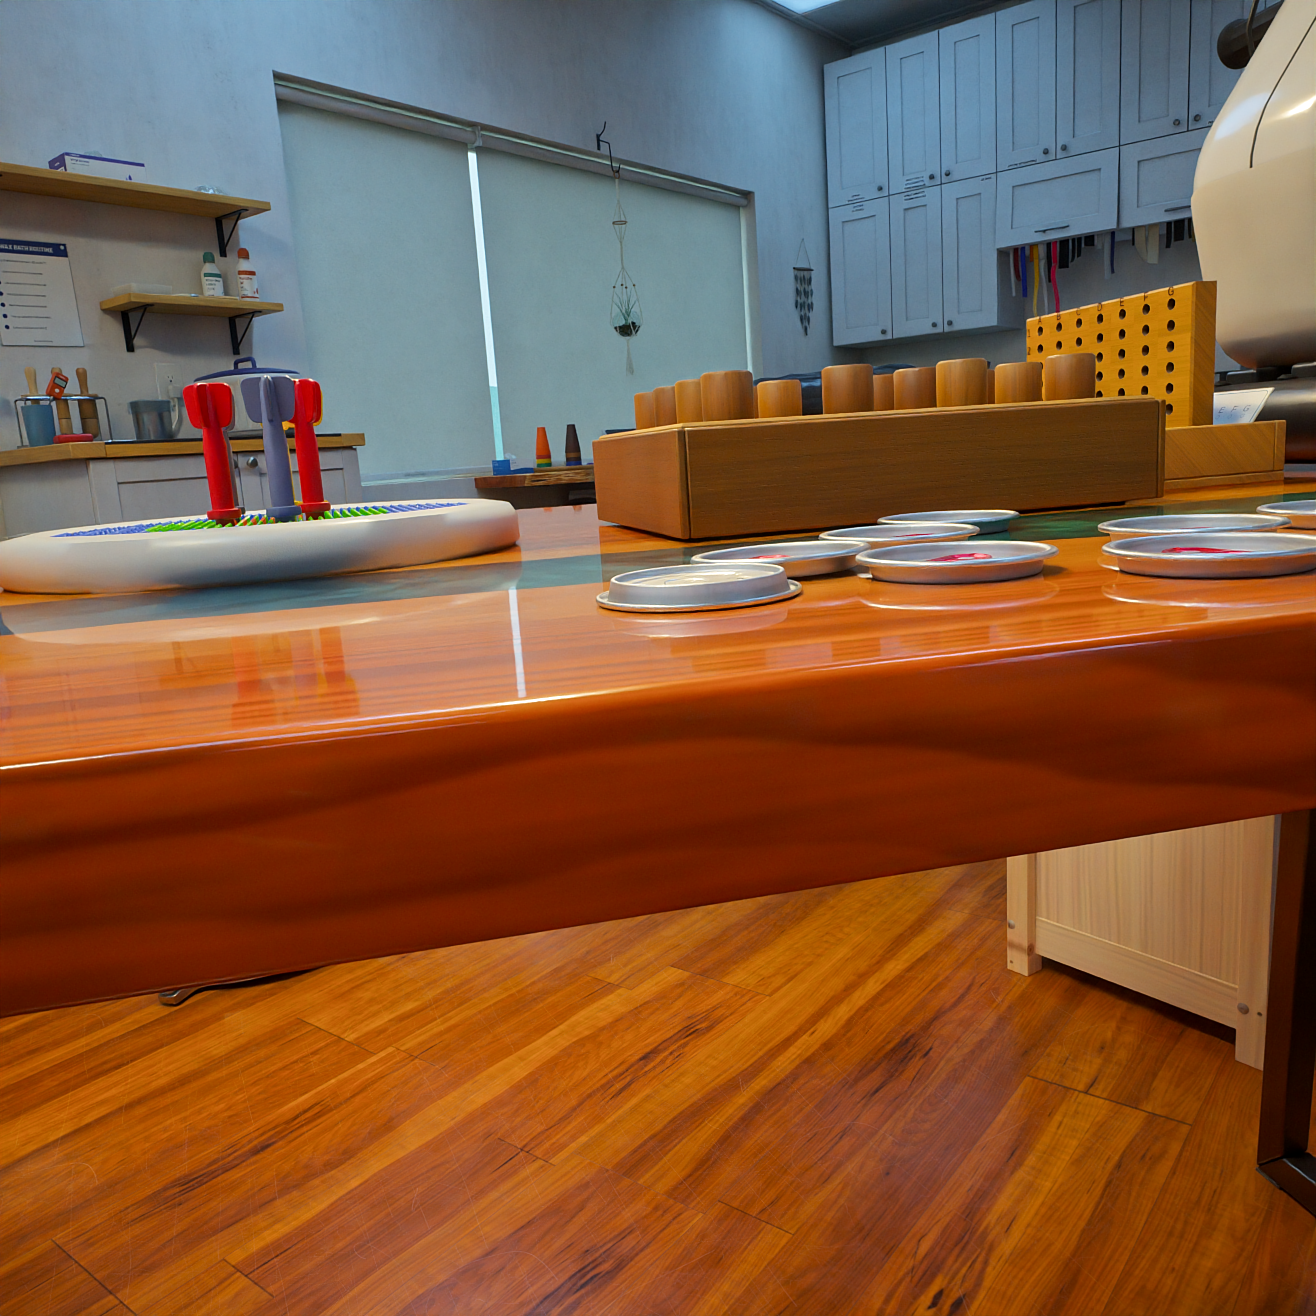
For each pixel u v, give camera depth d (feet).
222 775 0.598
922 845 0.706
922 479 1.712
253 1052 5.104
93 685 0.785
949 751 0.699
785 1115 4.356
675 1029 5.058
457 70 13.571
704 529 1.638
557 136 14.994
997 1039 4.797
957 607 0.875
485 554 1.683
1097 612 0.809
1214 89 16.349
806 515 1.674
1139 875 4.825
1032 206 18.210
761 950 5.790
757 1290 3.464
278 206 11.794
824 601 0.956
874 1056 4.729
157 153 10.741
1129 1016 4.910
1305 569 0.938
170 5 10.745
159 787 0.592
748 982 5.454
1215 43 16.231
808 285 20.236
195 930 0.609
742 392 1.678
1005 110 18.213
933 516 1.627
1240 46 3.282
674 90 16.892
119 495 8.855
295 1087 4.789
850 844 0.694
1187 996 4.722
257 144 11.557
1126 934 4.927
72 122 10.111
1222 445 2.111
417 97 13.126
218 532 1.459
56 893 0.589
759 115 18.716
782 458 1.650
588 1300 3.470
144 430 9.964
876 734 0.685
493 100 14.058
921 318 19.807
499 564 1.503
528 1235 3.778
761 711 0.664
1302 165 2.348
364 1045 5.100
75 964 0.597
